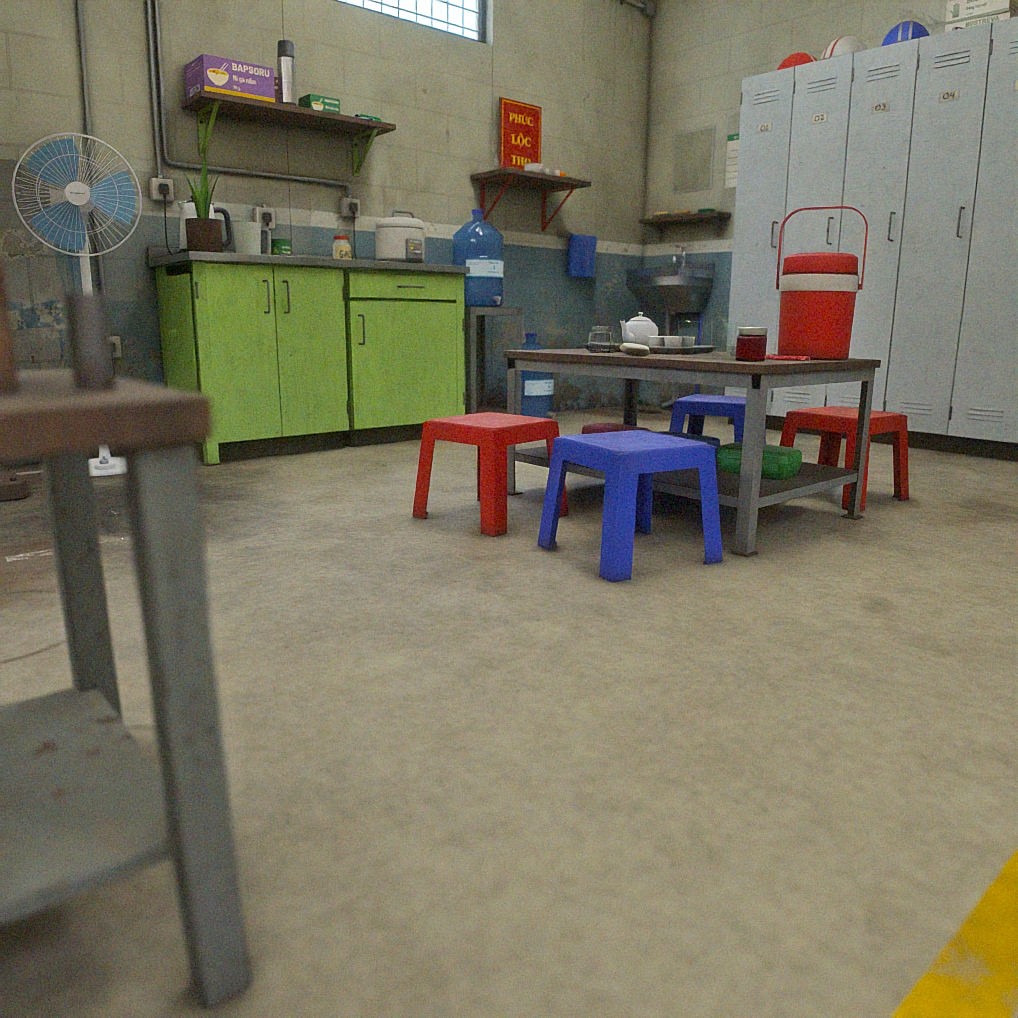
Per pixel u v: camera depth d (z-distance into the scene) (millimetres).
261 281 2981
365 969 660
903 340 3480
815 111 3614
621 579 1684
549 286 4606
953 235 3247
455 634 1391
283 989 637
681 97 4677
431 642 1355
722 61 4428
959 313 3280
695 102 4609
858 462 2226
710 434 3913
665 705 1136
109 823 609
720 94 4474
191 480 531
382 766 974
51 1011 604
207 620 557
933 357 3392
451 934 701
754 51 4268
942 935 694
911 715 1103
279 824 855
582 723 1084
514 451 2494
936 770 963
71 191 2591
